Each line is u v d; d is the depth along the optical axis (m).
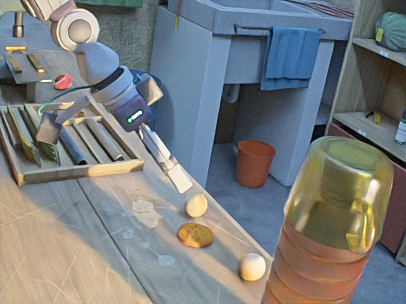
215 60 2.067
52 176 0.613
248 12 2.004
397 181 2.097
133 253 0.518
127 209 0.590
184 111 2.254
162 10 2.347
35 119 0.737
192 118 2.198
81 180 0.632
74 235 0.528
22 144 0.660
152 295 0.465
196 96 2.151
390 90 2.510
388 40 2.135
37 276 0.459
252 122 2.838
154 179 0.665
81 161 0.661
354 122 2.343
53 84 0.923
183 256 0.527
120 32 2.363
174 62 2.291
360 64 2.360
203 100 2.129
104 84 0.490
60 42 0.457
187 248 0.541
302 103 2.465
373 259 2.149
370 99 2.516
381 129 2.321
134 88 0.509
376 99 2.542
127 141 0.717
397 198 2.104
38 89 0.889
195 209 0.584
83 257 0.498
